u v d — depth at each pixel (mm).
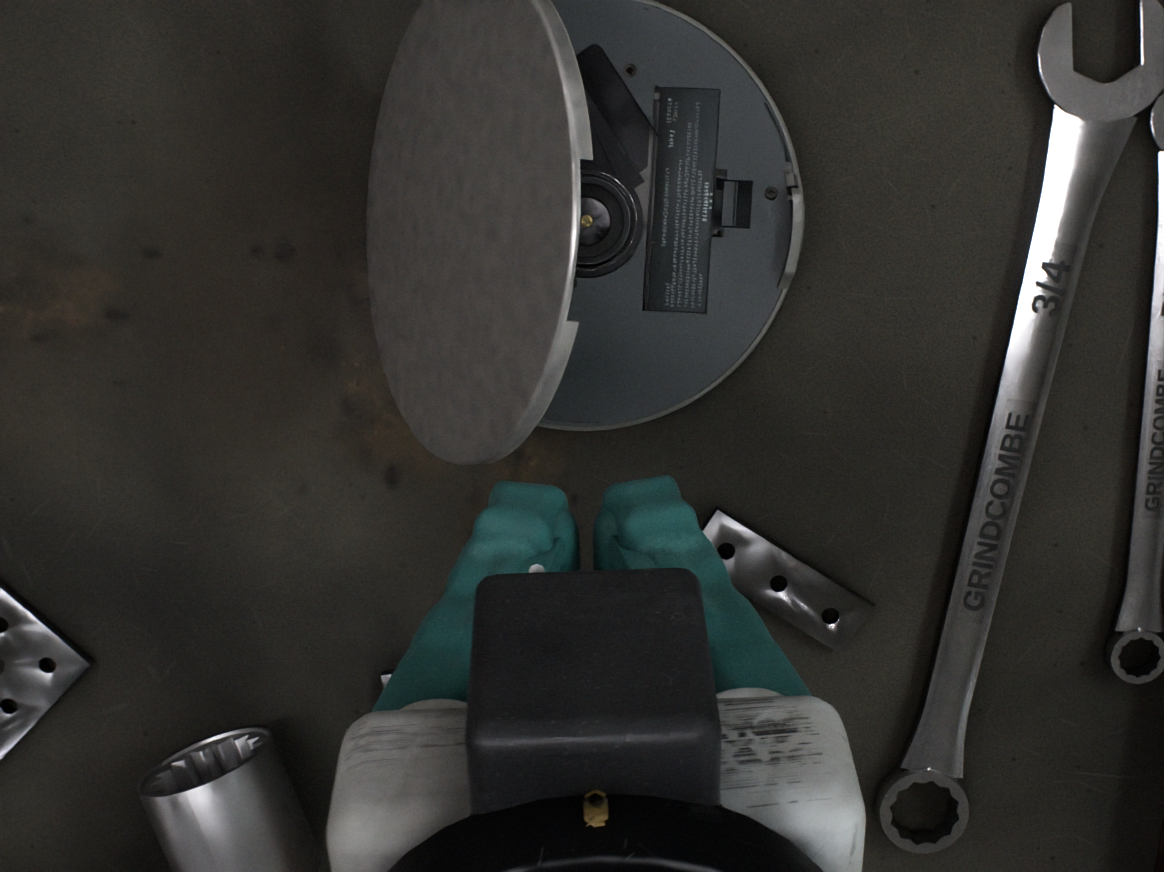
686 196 447
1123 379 468
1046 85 443
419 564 486
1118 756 496
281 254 463
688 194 447
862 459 475
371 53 450
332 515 482
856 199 457
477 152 380
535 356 358
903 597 485
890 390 470
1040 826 502
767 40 447
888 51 447
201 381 473
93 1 448
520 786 187
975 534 474
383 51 450
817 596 481
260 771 467
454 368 396
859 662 490
